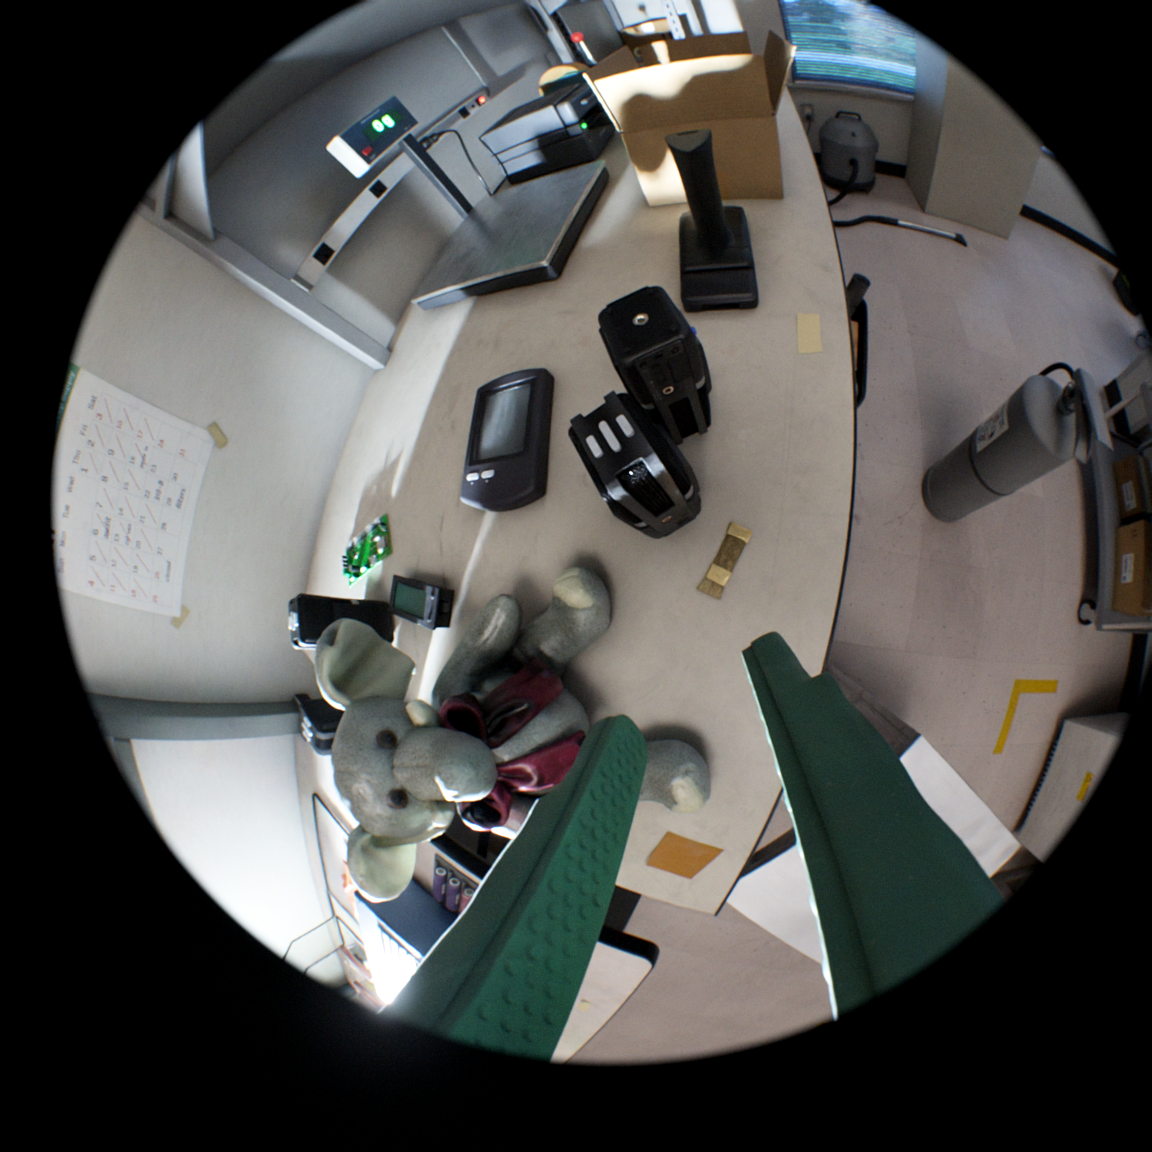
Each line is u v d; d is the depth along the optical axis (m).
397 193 0.482
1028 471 0.437
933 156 0.747
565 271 0.437
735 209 0.319
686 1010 0.493
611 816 0.058
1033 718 0.519
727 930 0.683
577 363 0.380
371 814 0.120
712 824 0.216
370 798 0.124
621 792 0.066
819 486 0.261
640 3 0.609
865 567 0.951
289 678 0.461
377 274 0.523
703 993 0.536
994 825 0.176
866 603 0.923
